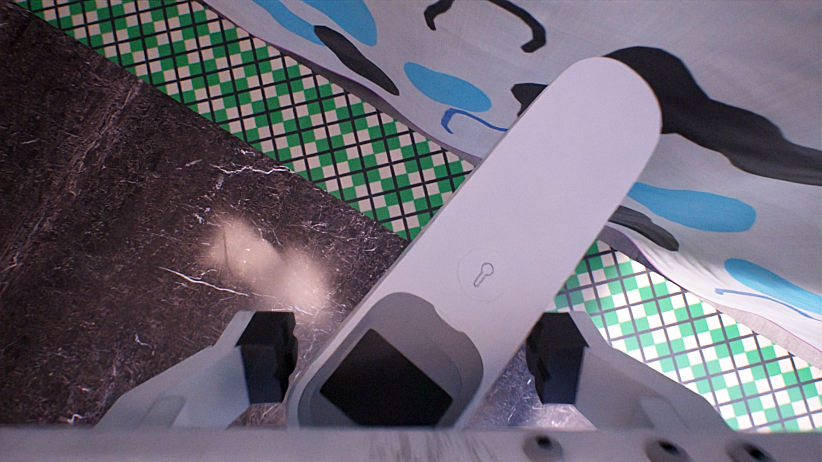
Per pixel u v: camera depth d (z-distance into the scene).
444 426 0.101
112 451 0.064
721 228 0.311
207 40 0.481
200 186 0.464
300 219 0.460
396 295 0.104
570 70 0.123
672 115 0.219
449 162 0.466
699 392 0.442
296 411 0.095
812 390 0.441
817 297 0.294
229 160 0.467
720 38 0.164
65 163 0.467
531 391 0.441
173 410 0.081
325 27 0.373
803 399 0.440
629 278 0.453
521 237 0.112
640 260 1.253
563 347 0.100
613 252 0.456
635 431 0.068
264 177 0.465
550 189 0.115
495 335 0.106
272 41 0.470
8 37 0.481
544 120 0.119
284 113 0.472
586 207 0.116
